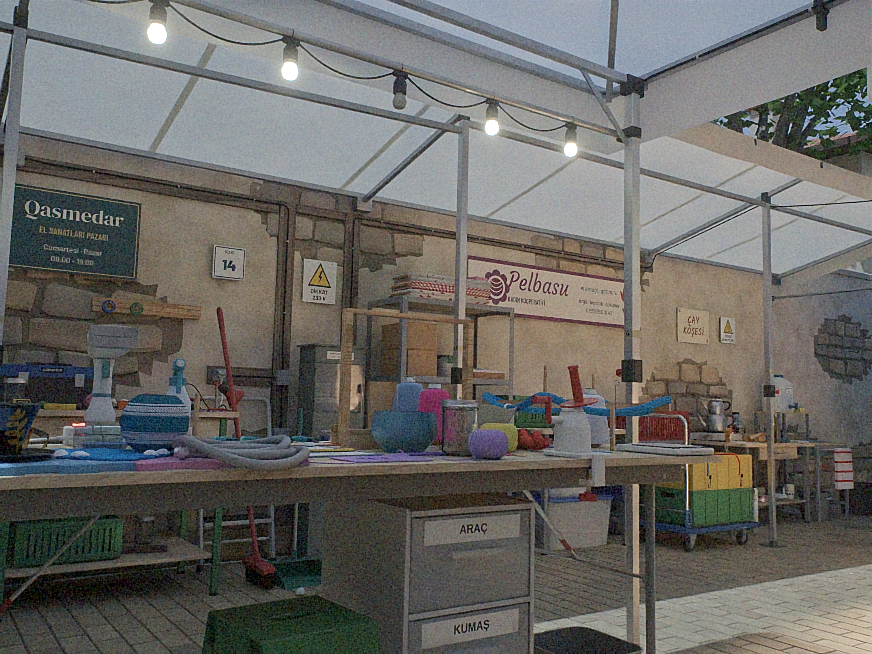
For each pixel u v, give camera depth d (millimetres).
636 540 2668
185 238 4106
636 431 2708
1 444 1211
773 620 3257
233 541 3978
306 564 3849
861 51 2243
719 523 4882
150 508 1277
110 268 3855
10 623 2955
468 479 1643
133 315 3928
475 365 4995
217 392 3796
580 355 5675
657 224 5640
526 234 5466
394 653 1584
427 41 2584
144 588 3514
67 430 1776
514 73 2793
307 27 2334
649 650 1976
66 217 3760
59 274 3745
